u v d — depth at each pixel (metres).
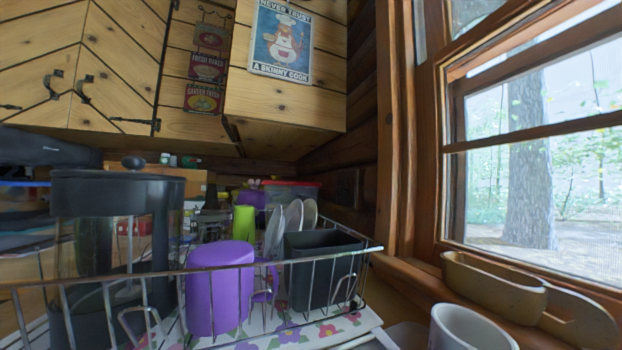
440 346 0.123
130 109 0.524
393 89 0.299
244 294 0.171
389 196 0.296
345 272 0.202
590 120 0.127
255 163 1.041
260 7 0.394
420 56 0.323
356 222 0.422
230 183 0.988
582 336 0.106
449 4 0.280
